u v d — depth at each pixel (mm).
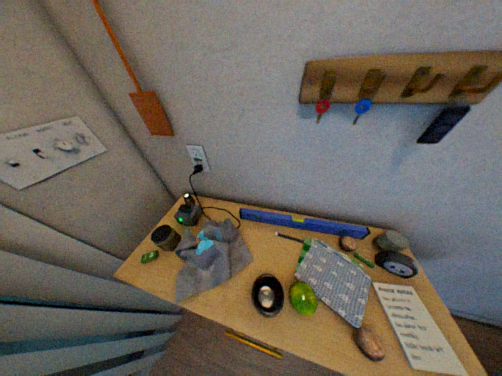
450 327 272
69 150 352
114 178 467
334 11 191
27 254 302
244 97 304
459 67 184
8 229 274
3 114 259
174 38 263
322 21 201
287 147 359
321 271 356
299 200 489
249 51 247
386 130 274
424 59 188
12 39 255
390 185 354
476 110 218
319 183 412
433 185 323
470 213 345
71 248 373
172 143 463
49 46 299
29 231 301
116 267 497
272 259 399
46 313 307
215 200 602
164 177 627
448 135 251
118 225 499
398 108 245
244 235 464
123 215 512
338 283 334
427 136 228
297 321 296
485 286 543
